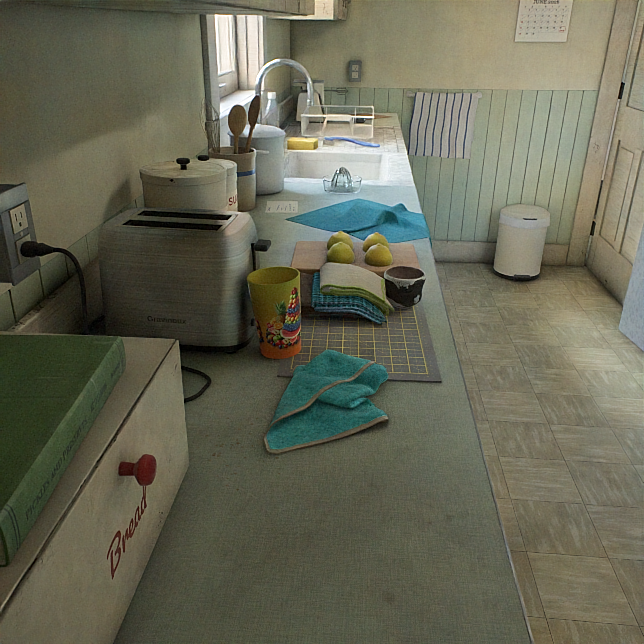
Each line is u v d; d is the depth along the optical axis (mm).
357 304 1112
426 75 3755
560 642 1618
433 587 600
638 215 3405
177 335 1001
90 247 1141
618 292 3603
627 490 2147
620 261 3596
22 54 899
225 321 986
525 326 3305
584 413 2567
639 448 2361
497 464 2260
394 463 767
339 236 1419
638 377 2839
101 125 1165
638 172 3440
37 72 940
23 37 900
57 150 1006
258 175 1923
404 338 1068
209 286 961
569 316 3426
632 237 3466
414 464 765
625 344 3132
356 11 3646
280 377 950
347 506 697
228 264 953
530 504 2075
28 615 390
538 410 2582
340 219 1702
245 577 607
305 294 1160
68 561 440
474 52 3687
